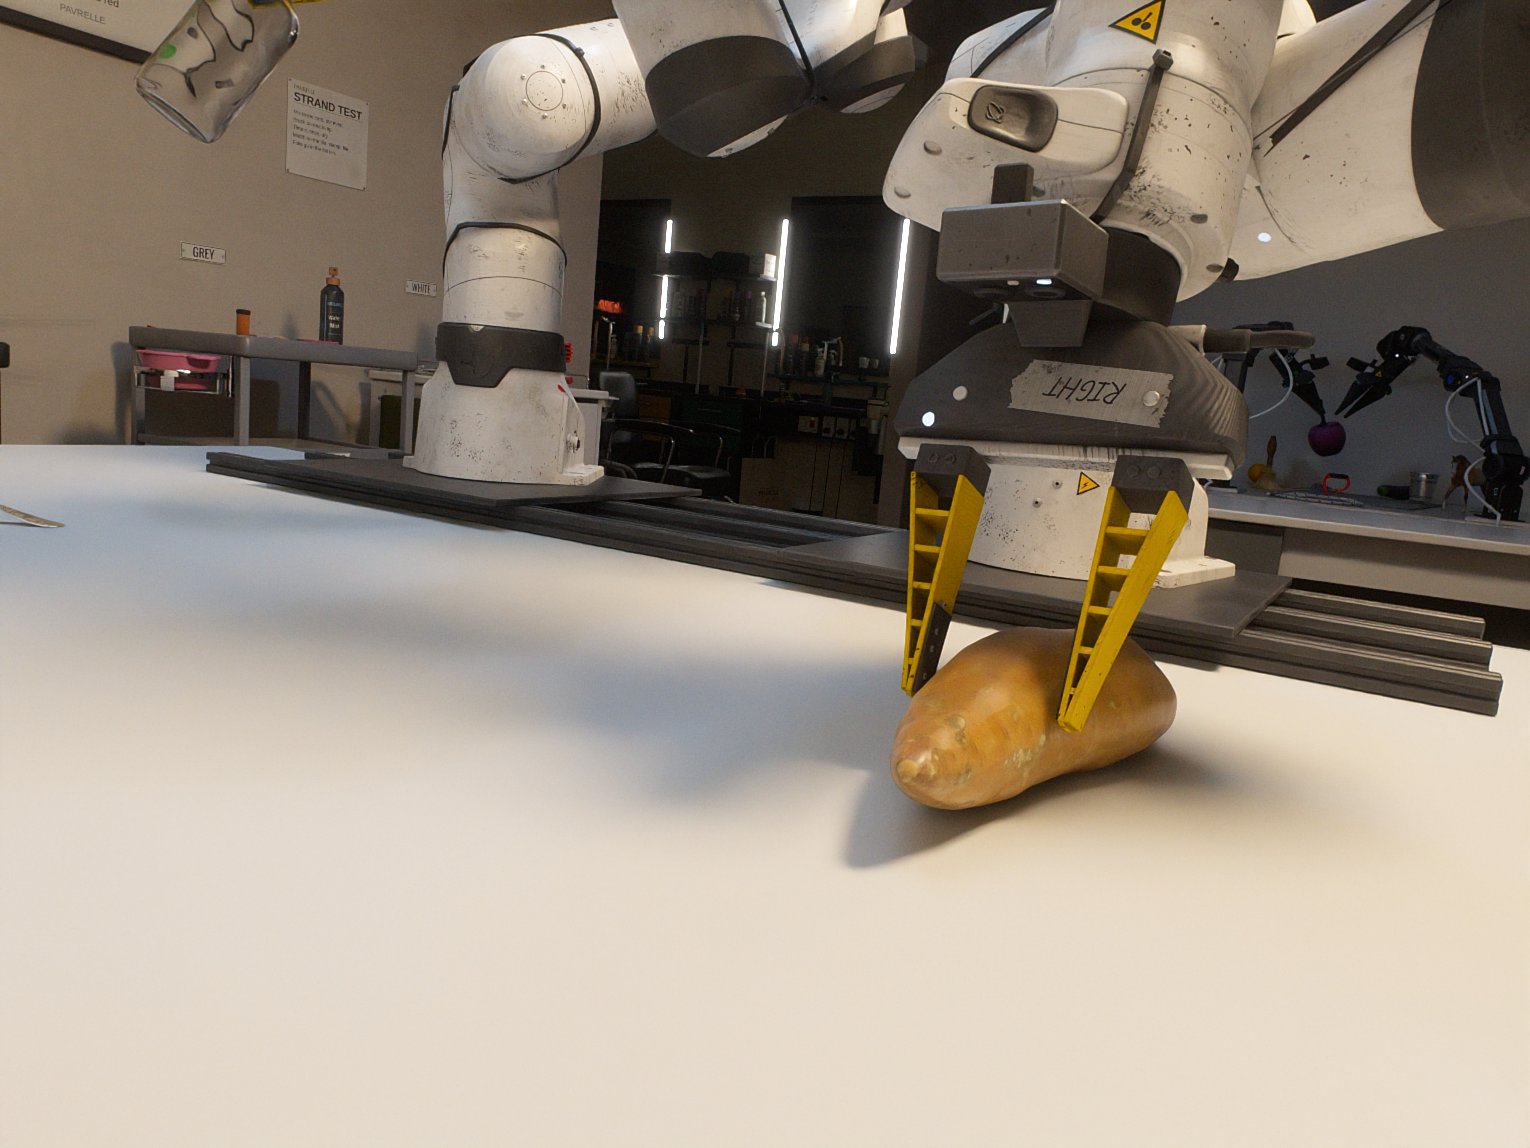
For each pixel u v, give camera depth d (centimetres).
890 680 53.2
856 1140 19.9
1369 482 355.7
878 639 62.1
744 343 695.7
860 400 654.2
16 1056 20.1
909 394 43.4
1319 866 34.8
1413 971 28.3
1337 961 28.5
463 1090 20.3
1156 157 38.7
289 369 253.2
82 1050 20.4
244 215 238.5
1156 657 64.3
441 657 49.8
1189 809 38.9
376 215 266.0
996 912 29.5
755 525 92.5
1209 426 36.6
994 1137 20.3
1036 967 26.7
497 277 100.3
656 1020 23.0
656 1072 21.3
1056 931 28.7
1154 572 37.7
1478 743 51.6
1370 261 350.6
